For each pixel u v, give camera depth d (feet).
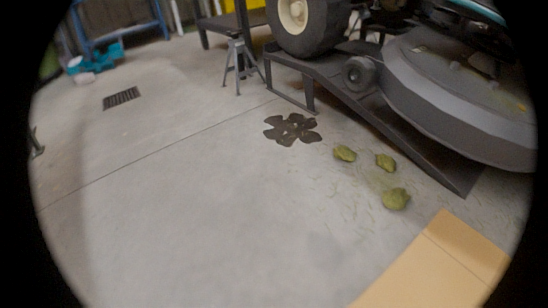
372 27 4.097
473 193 1.780
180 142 2.686
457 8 1.880
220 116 3.077
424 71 1.548
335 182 2.026
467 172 1.924
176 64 5.075
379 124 2.163
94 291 1.368
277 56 3.029
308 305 1.295
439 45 1.970
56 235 1.729
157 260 1.571
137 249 1.643
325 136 2.553
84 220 1.869
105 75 5.179
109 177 2.301
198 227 1.776
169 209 1.931
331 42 2.614
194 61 5.098
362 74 1.859
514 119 1.207
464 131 1.335
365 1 3.210
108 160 2.532
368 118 2.242
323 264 1.484
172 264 1.545
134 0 6.848
